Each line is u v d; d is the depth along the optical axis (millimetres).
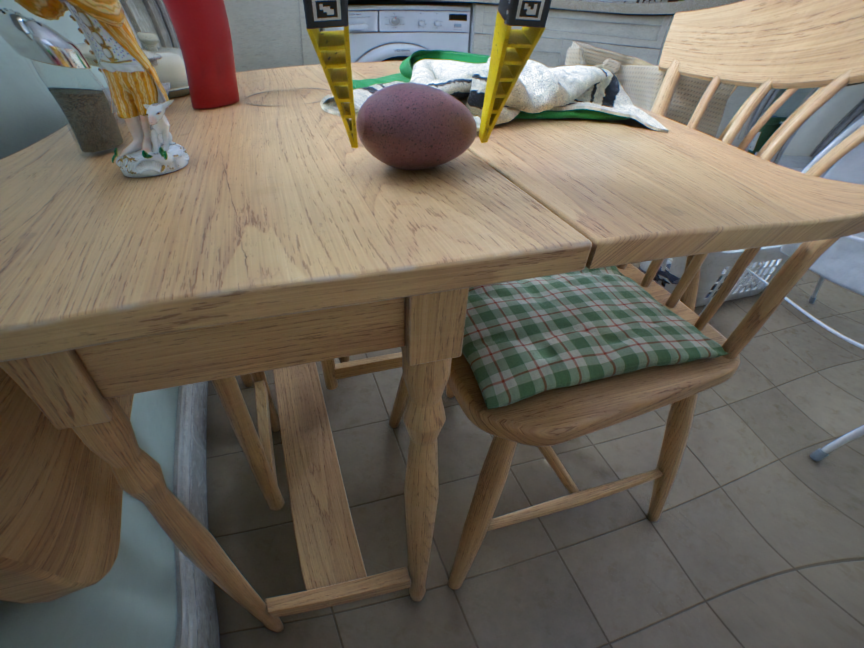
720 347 571
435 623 712
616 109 452
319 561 681
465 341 560
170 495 376
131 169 303
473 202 275
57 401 255
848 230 304
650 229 252
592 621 707
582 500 711
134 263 212
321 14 199
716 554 793
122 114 285
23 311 180
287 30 1606
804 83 506
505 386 503
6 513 276
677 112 699
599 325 574
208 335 268
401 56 1788
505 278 236
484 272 229
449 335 317
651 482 934
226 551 798
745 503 880
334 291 210
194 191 283
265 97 523
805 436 1019
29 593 305
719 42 565
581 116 453
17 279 201
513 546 825
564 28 1883
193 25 419
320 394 955
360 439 1009
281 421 896
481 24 1784
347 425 1040
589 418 501
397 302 293
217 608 709
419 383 350
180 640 559
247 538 822
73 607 394
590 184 305
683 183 319
